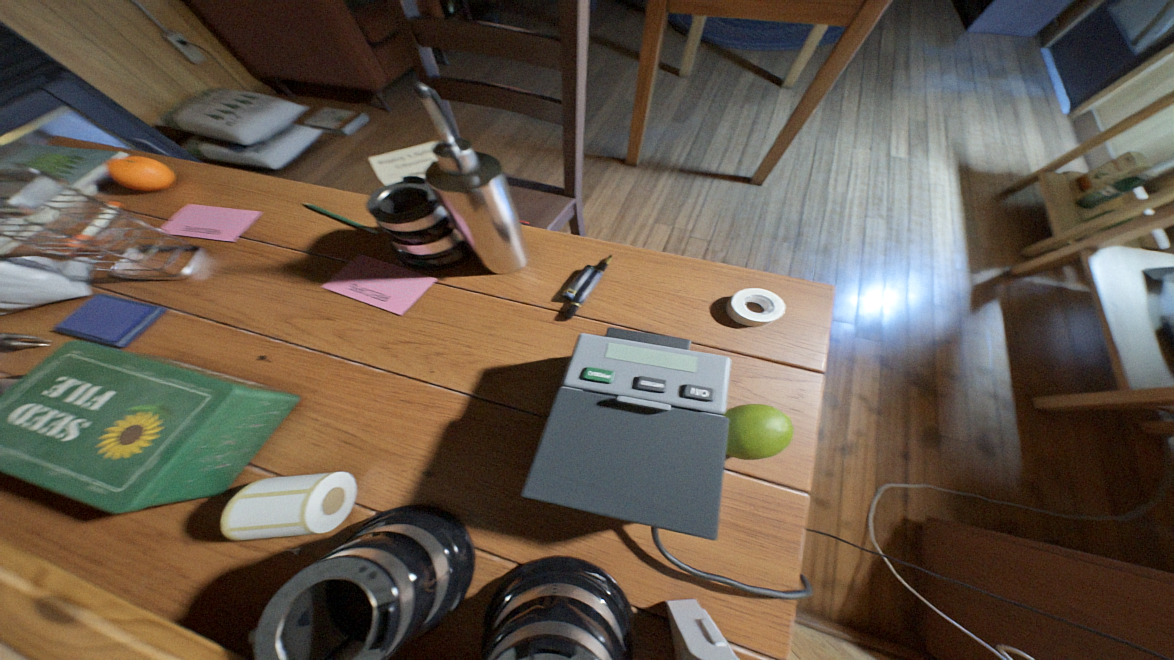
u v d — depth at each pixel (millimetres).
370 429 337
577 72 596
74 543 297
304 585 205
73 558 292
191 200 513
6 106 925
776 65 1996
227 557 288
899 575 828
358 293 415
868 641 727
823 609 802
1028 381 1045
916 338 1128
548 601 224
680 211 1449
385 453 325
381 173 664
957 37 2081
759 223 1399
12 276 388
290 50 1640
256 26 1565
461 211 306
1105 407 882
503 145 1714
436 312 401
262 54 1707
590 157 1644
